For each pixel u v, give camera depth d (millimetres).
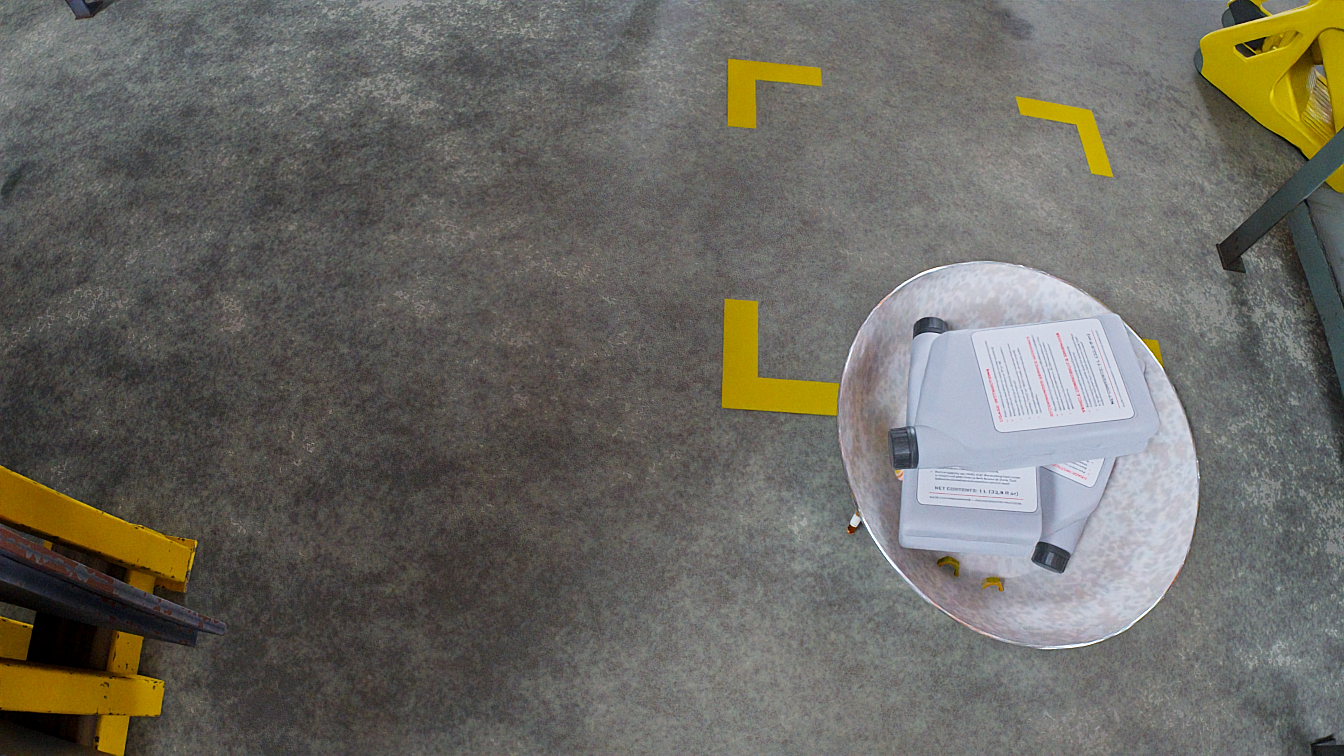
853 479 765
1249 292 950
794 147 1019
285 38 1110
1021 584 765
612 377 872
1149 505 755
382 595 765
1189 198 1018
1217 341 913
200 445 826
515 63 1078
